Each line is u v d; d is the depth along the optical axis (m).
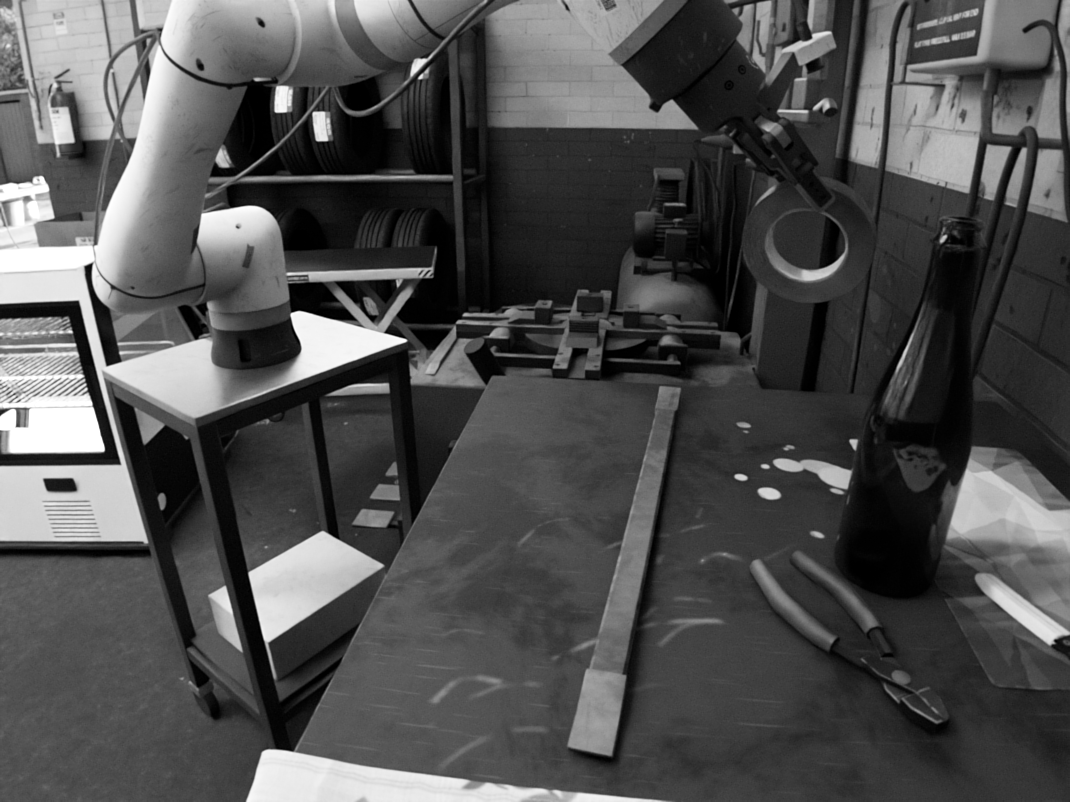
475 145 3.610
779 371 1.646
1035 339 0.742
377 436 2.697
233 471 2.432
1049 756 0.342
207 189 3.898
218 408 0.967
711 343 1.651
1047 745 0.348
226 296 1.069
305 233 3.866
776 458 0.660
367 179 3.240
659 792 0.334
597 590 0.481
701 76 0.572
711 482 0.619
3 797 1.209
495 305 3.952
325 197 3.828
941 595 0.469
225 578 1.065
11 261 1.751
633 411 0.761
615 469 0.641
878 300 1.254
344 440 2.664
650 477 0.609
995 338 0.831
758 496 0.596
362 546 2.023
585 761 0.352
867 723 0.370
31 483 1.841
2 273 1.609
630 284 2.745
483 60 3.371
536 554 0.520
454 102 2.945
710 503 0.586
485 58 3.393
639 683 0.401
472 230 3.796
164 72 0.709
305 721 1.429
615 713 0.373
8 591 1.784
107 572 1.880
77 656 1.574
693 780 0.340
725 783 0.338
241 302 1.078
